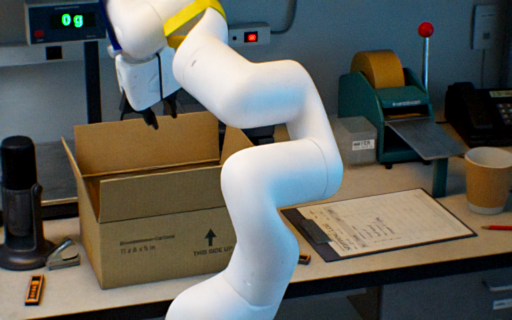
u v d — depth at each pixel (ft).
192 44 5.278
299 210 7.721
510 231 7.495
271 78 5.061
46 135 8.824
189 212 6.765
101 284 6.766
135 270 6.798
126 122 7.172
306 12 9.035
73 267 7.025
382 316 7.281
